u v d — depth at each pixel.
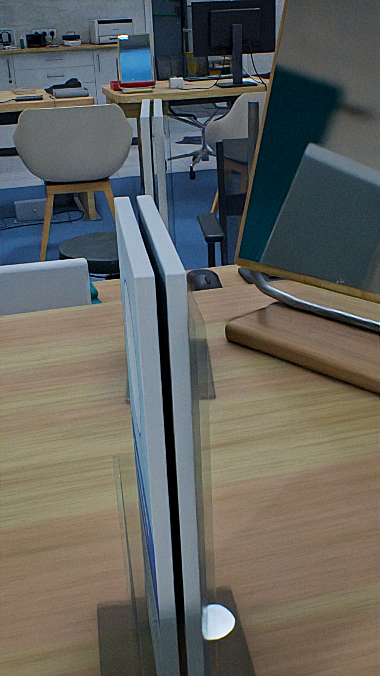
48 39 7.193
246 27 4.749
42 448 0.549
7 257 4.264
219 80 5.236
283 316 0.708
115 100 4.729
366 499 0.479
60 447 0.550
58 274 0.987
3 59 6.736
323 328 0.679
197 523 0.262
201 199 5.299
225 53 4.804
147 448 0.247
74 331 0.741
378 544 0.440
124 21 6.939
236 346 0.695
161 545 0.263
